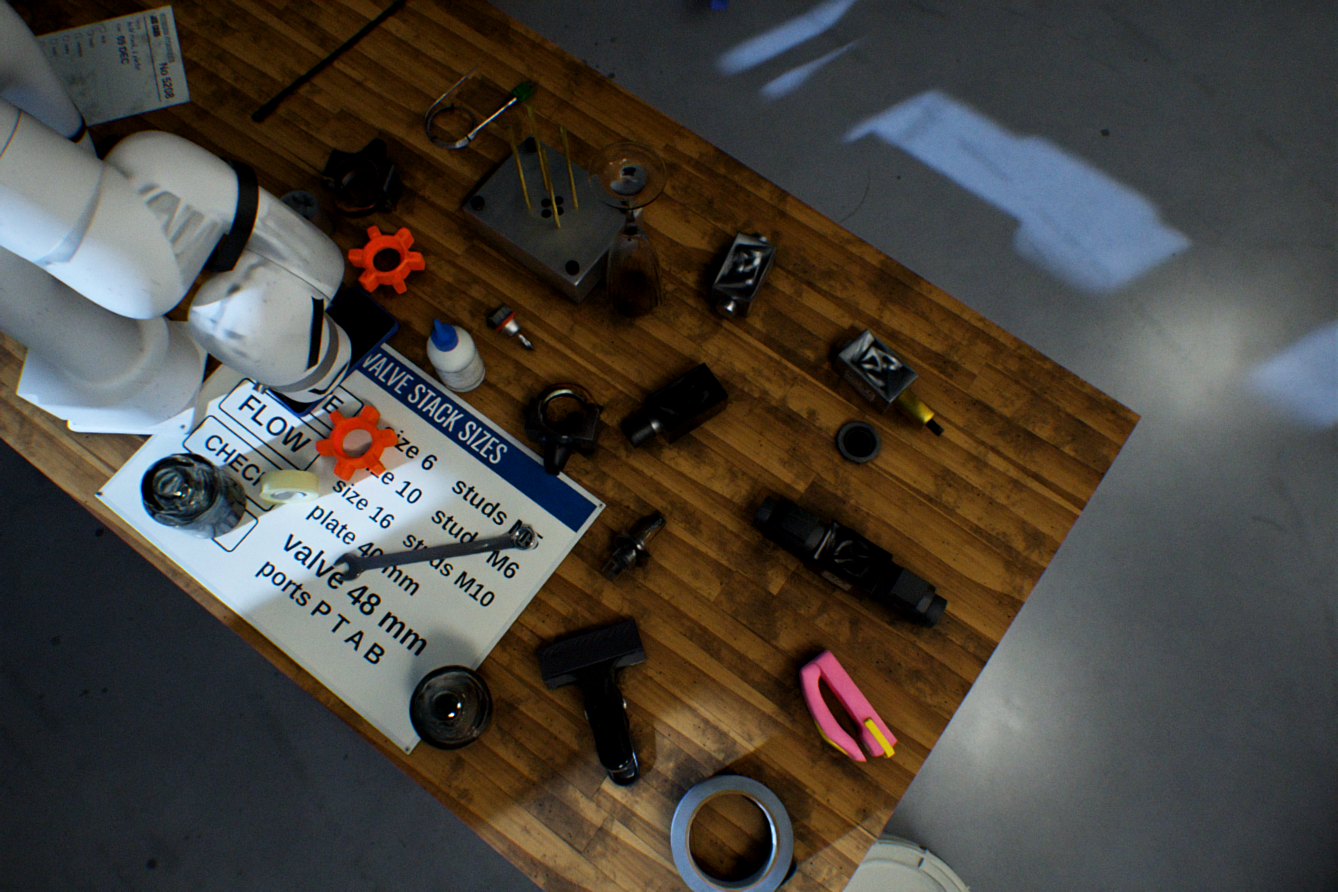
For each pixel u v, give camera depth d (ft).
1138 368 6.435
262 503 3.197
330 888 5.420
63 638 5.836
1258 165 6.930
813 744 2.980
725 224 3.543
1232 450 6.261
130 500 3.196
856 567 2.993
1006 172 6.897
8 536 6.027
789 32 7.260
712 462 3.260
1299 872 5.479
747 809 2.920
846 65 7.172
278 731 5.679
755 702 3.018
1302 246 6.728
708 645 3.071
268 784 5.588
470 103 3.697
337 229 3.524
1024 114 7.050
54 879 5.424
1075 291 6.608
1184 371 6.430
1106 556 6.038
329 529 3.171
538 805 2.920
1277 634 5.895
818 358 3.381
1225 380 6.412
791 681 3.038
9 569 5.963
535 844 2.886
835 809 2.922
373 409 3.215
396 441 3.229
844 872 2.868
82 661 5.795
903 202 6.815
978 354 3.390
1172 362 6.450
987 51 7.220
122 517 3.179
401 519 3.183
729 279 3.327
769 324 3.420
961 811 5.568
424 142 3.642
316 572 3.127
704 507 3.211
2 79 2.076
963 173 6.891
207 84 3.714
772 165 6.900
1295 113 7.069
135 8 3.822
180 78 3.719
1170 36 7.275
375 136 3.648
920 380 3.358
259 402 3.307
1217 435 6.292
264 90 3.708
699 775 2.950
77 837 5.492
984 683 5.793
